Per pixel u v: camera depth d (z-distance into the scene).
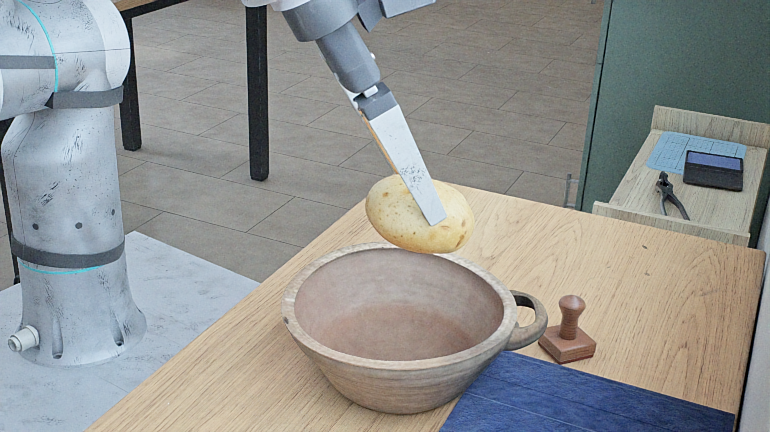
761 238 1.887
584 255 1.087
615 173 2.304
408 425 0.789
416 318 0.901
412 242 0.756
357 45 0.667
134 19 5.014
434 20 5.259
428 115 3.772
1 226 2.726
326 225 2.816
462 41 4.861
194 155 3.285
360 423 0.789
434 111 3.821
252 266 2.565
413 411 0.788
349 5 0.679
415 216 0.747
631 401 0.825
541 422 0.793
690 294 1.013
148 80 4.049
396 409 0.782
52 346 1.085
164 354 1.118
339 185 3.095
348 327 0.883
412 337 0.894
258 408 0.802
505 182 3.173
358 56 0.664
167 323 1.180
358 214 1.165
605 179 2.322
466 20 5.289
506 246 1.100
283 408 0.804
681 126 2.008
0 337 1.137
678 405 0.822
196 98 3.853
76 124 0.995
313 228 2.794
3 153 1.010
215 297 1.243
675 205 1.646
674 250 1.108
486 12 5.492
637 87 2.198
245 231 2.759
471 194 1.235
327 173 3.184
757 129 1.942
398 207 0.749
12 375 1.068
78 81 0.975
